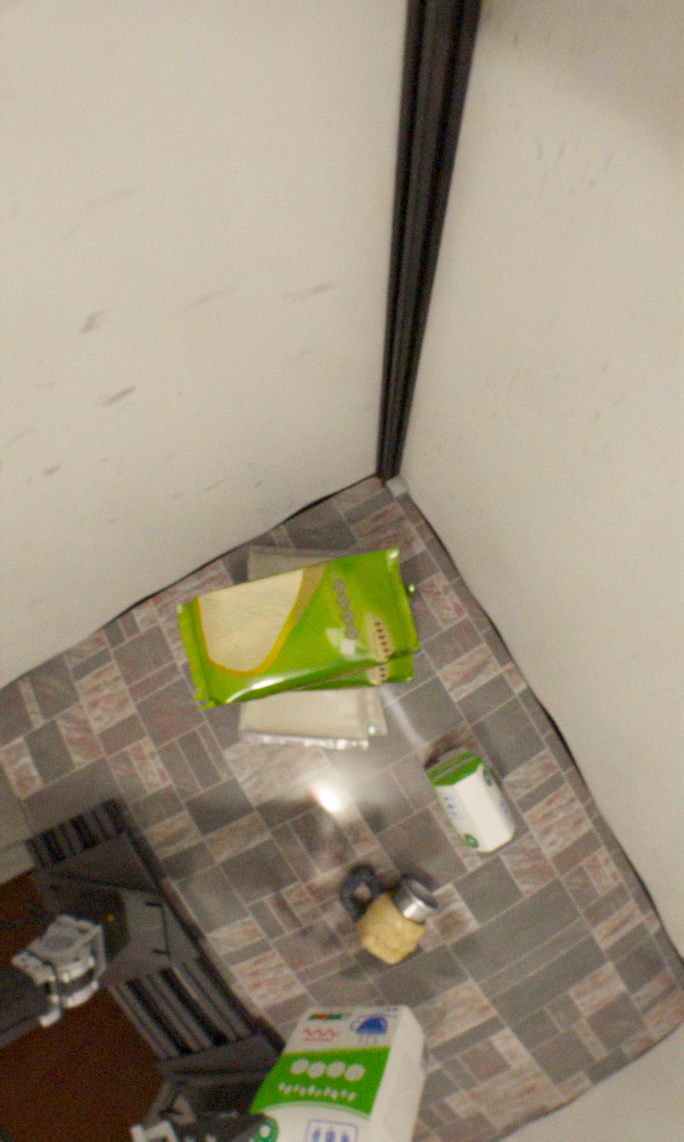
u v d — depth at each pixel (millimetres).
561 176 169
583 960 529
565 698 539
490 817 461
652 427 217
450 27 126
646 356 196
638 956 526
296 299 312
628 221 157
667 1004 495
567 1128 393
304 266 284
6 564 381
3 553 364
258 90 150
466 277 288
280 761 611
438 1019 505
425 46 138
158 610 661
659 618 297
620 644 363
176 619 658
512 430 360
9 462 283
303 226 250
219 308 283
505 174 195
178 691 631
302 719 578
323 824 589
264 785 601
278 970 525
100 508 410
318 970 528
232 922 544
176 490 457
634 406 222
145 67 114
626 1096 398
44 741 601
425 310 353
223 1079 420
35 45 81
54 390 255
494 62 142
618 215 159
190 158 170
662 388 197
